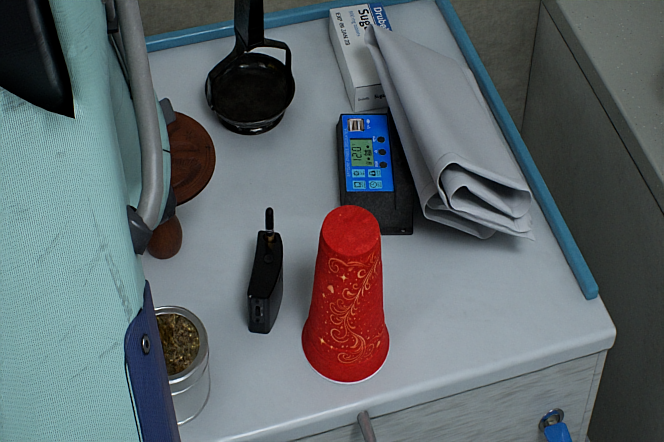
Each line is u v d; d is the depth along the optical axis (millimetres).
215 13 1333
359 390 930
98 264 258
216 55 1202
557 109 1461
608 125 1323
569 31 1389
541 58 1489
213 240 1031
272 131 1128
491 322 980
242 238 1034
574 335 974
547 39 1462
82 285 254
